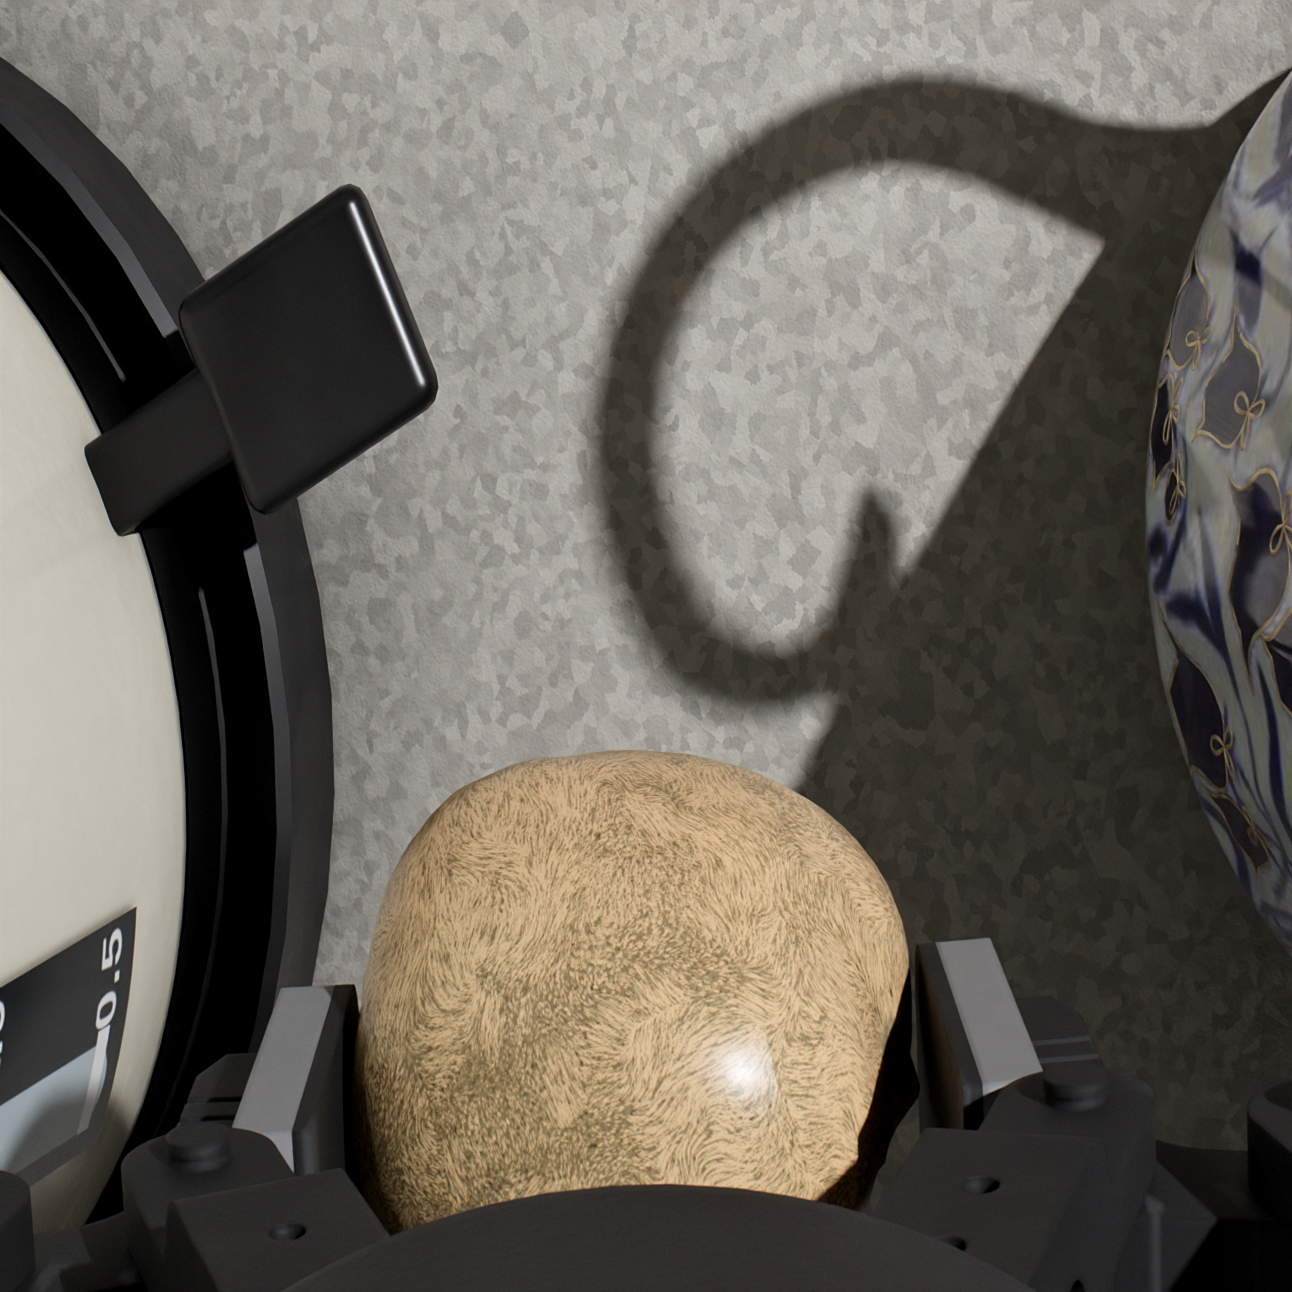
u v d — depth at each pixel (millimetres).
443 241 400
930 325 384
